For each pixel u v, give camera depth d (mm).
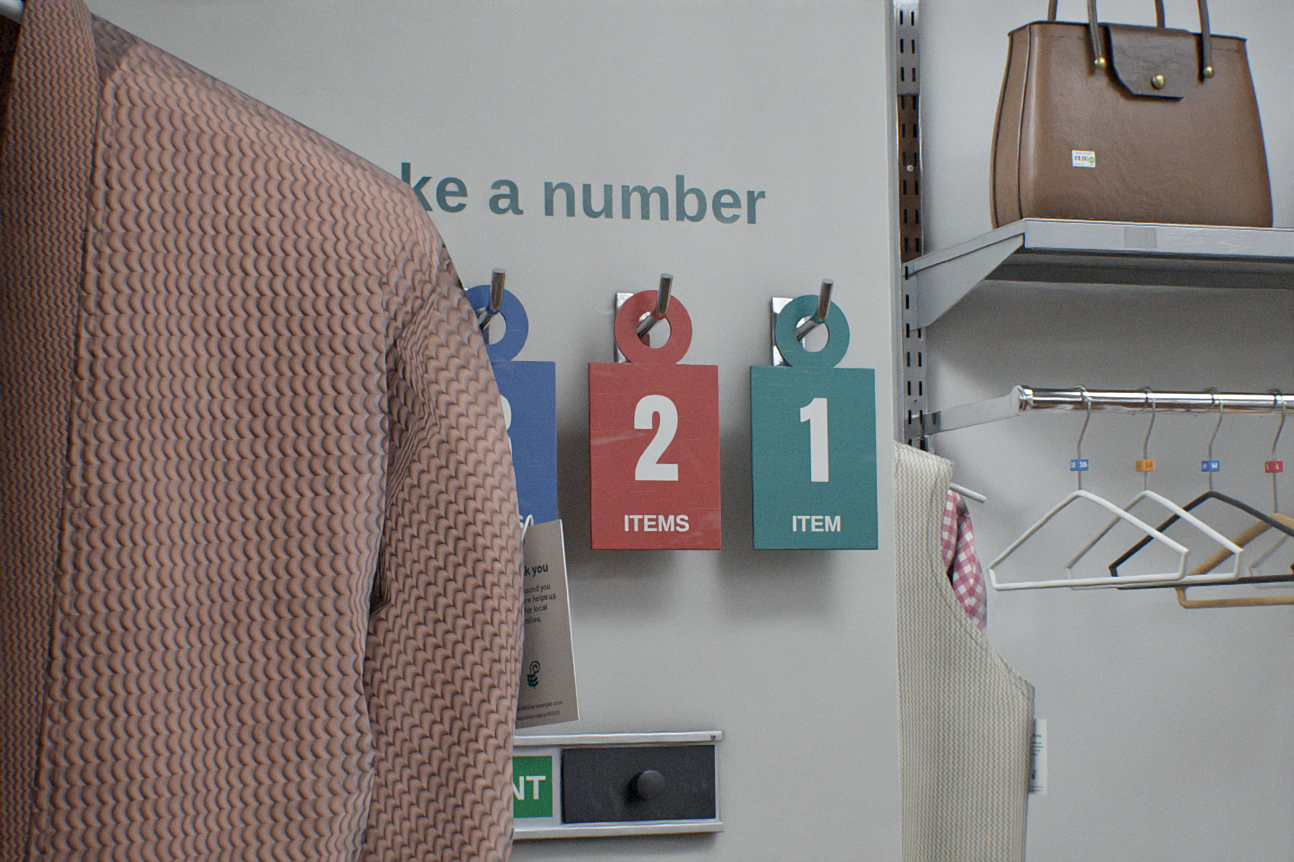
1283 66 3051
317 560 874
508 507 924
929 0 2918
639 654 1553
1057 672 2897
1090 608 2916
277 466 873
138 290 846
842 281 1613
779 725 1576
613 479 1512
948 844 2473
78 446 836
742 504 1581
